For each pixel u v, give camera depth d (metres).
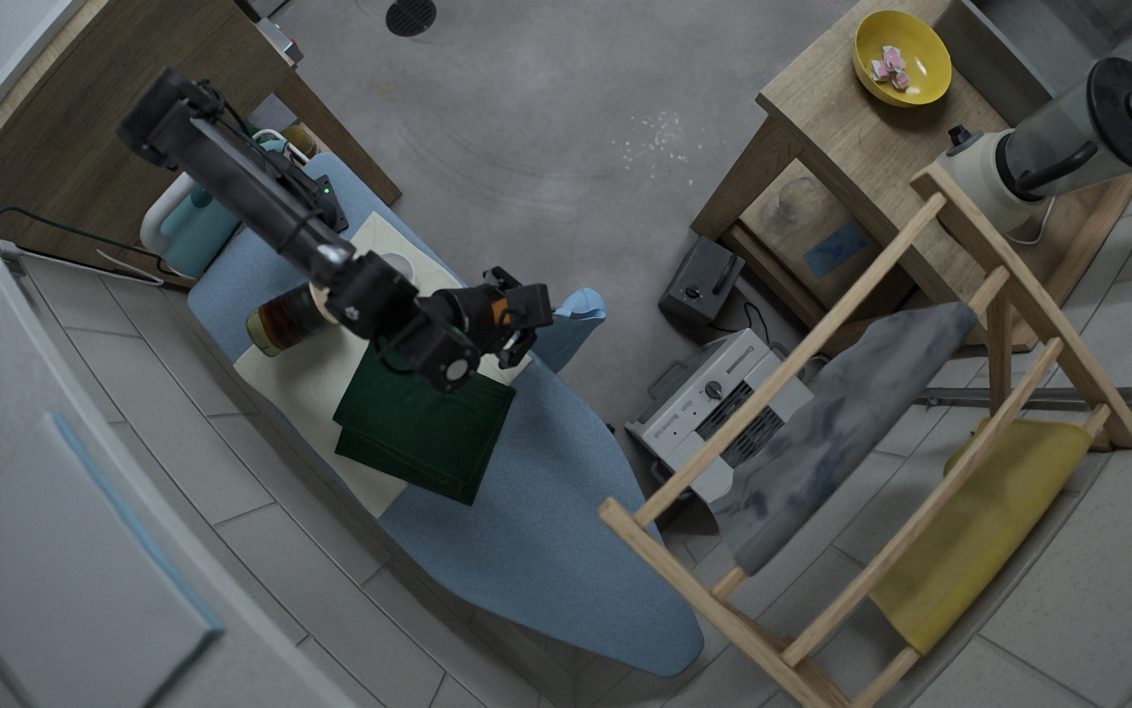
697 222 1.699
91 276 0.930
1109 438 0.546
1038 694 0.411
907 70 0.915
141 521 0.341
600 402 1.762
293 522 0.935
